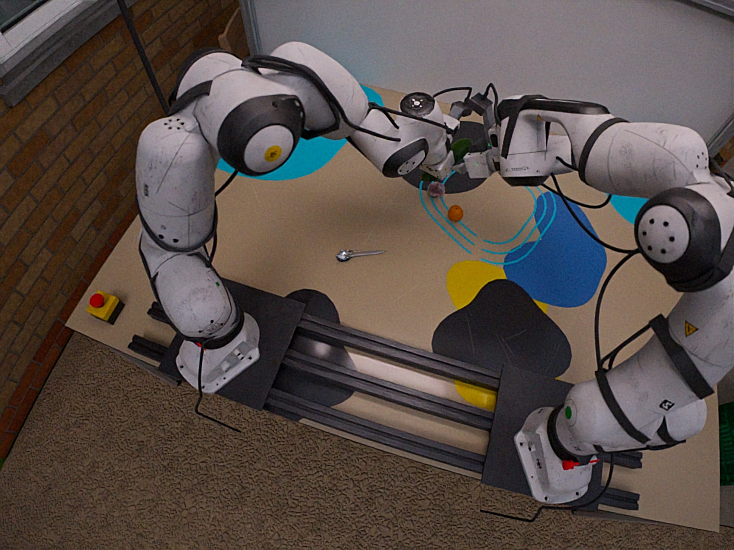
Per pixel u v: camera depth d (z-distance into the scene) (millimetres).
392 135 760
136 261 1118
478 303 1092
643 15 990
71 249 1619
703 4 866
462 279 1127
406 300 1089
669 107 1197
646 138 460
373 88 1546
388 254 1160
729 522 1395
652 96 1191
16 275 1355
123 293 1065
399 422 929
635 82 1176
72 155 1480
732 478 1338
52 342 1622
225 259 1132
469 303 1091
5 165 1189
